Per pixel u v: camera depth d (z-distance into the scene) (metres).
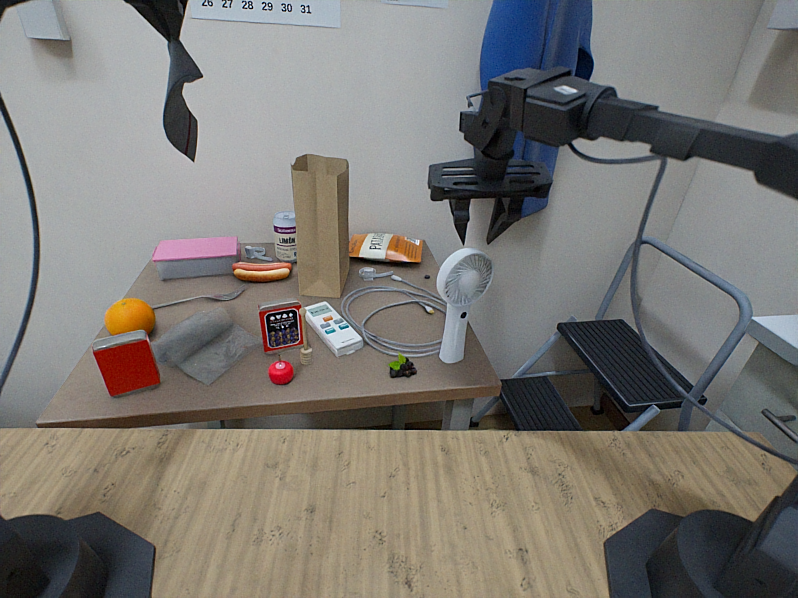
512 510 0.525
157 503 0.508
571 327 1.395
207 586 0.436
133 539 0.463
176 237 1.109
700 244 1.264
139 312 0.748
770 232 1.066
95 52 0.884
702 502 0.548
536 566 0.470
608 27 1.026
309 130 1.031
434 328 0.859
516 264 1.333
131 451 0.567
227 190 1.070
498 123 0.450
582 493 0.550
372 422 1.587
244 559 0.460
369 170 1.105
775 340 0.711
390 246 1.073
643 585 0.451
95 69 0.898
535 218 1.260
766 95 1.061
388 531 0.494
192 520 0.493
